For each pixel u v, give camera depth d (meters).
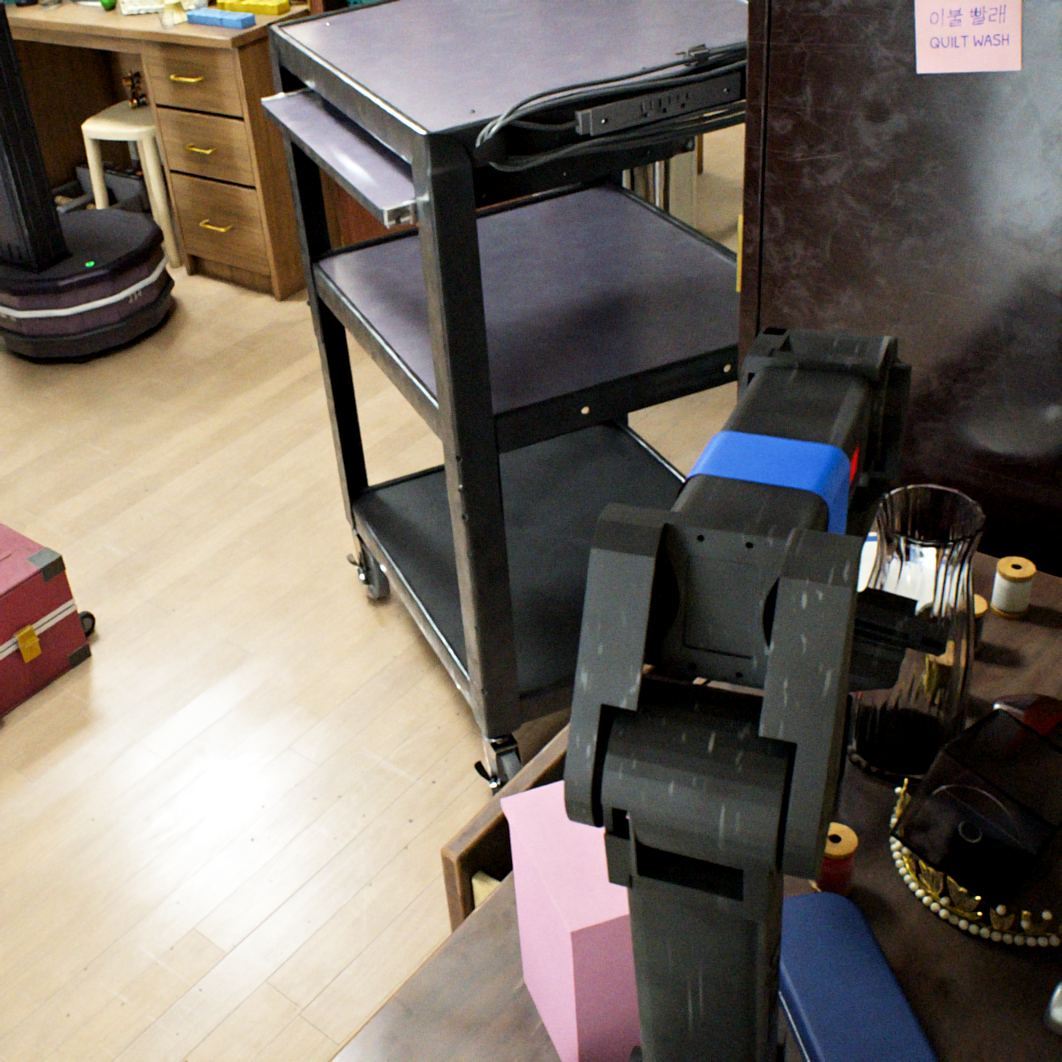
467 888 0.965
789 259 1.163
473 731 2.189
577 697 0.460
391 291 2.074
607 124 1.514
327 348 2.325
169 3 3.501
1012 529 1.137
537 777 0.998
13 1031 1.826
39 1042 1.805
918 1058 0.711
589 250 2.094
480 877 0.961
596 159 1.608
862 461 0.594
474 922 0.874
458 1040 0.803
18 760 2.288
